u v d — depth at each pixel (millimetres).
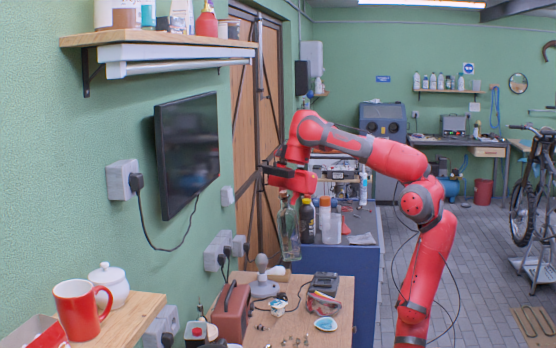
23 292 786
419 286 1391
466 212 5807
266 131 3820
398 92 6347
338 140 1463
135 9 953
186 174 1485
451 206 6074
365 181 3257
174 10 1361
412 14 6062
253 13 3056
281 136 4435
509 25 5851
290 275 2251
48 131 874
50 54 862
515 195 4611
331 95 6510
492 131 6242
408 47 6179
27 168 809
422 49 6153
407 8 6053
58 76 897
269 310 1921
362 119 6019
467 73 6117
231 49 1693
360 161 1465
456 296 3722
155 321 1351
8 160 752
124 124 1207
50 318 725
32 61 805
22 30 764
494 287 3806
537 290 3660
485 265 4257
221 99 2103
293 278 2218
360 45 6283
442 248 1369
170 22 1212
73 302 765
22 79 780
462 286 3885
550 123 6056
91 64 1025
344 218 3033
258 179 3442
